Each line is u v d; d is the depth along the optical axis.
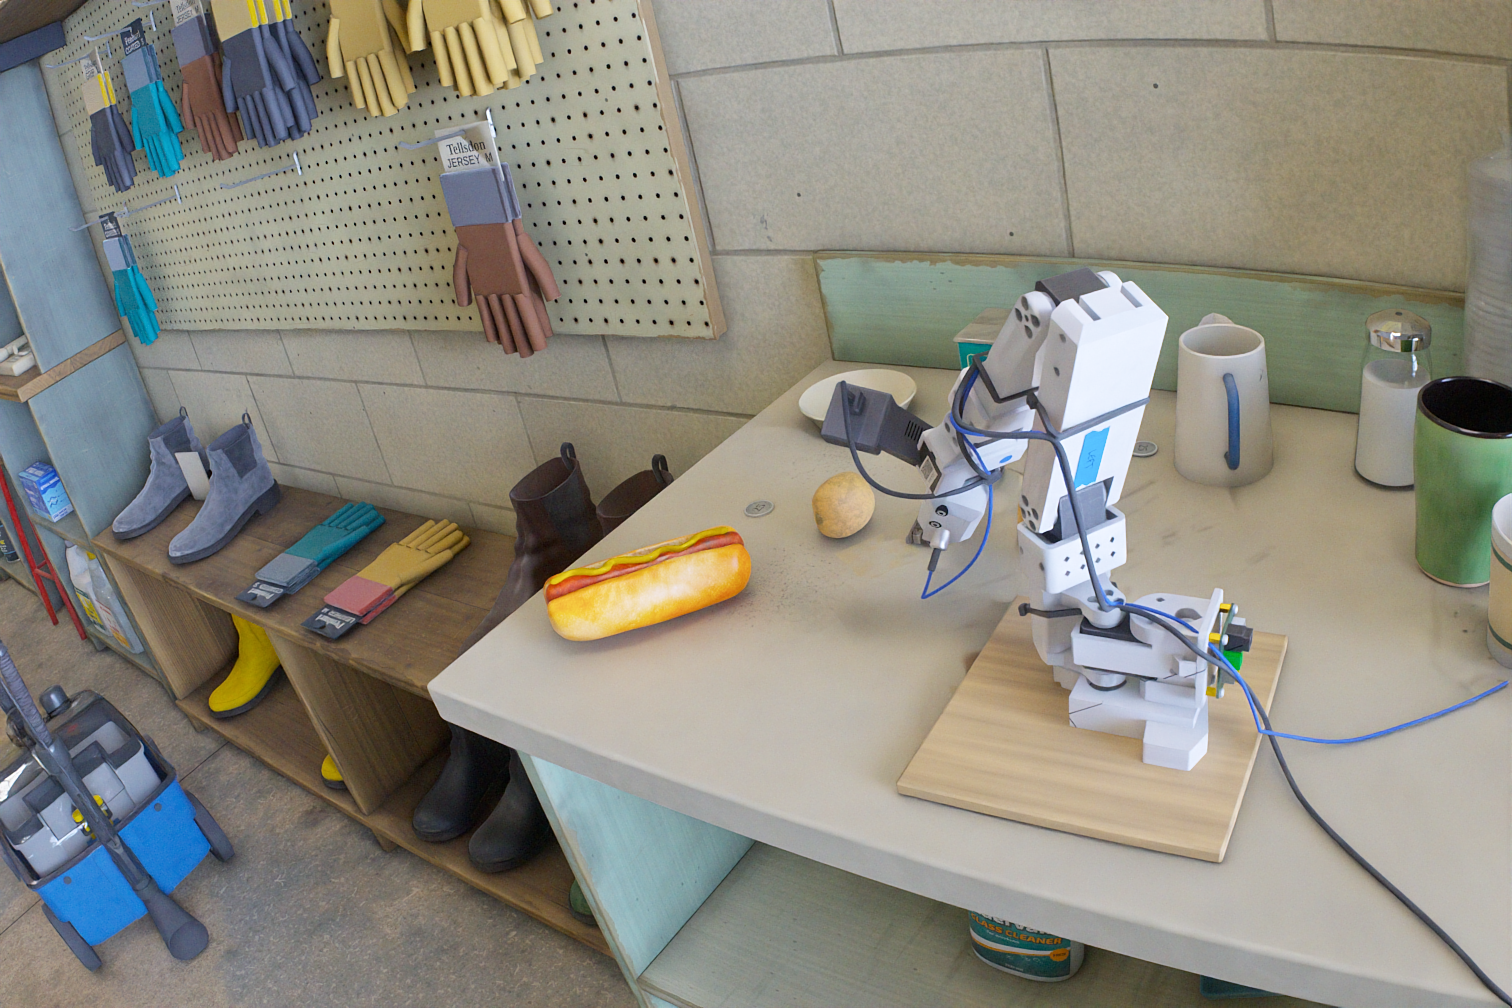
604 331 1.316
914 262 1.038
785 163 1.075
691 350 1.287
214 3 1.247
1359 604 0.650
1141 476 0.842
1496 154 0.677
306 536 1.804
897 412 0.662
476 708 0.759
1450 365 0.779
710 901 1.077
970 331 0.923
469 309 1.440
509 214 1.216
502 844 1.705
